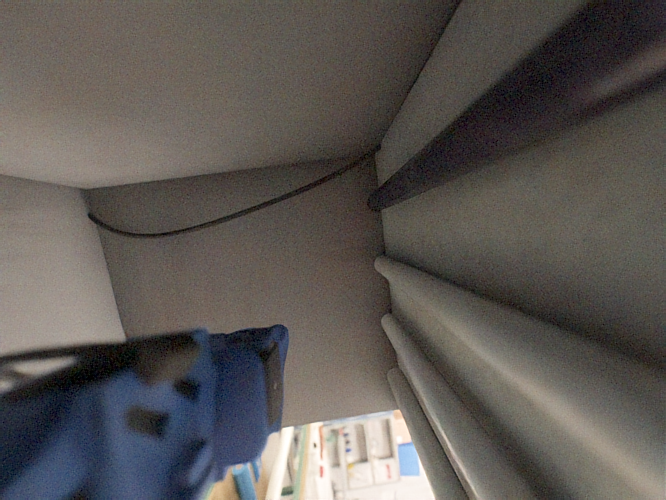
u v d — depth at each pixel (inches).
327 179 10.68
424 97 5.84
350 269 12.45
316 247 12.23
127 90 5.05
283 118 7.12
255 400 3.37
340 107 6.92
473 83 4.02
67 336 9.75
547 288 3.14
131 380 1.98
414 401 9.35
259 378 3.41
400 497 156.21
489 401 4.84
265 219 11.94
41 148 6.98
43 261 9.29
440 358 7.08
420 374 6.64
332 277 12.45
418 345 8.26
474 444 4.37
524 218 3.36
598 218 2.44
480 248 4.45
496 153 2.78
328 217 12.08
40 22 3.43
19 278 8.51
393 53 5.01
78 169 8.86
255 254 12.11
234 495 63.29
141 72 4.61
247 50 4.42
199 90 5.36
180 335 2.35
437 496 6.24
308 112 6.97
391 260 9.05
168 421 2.31
